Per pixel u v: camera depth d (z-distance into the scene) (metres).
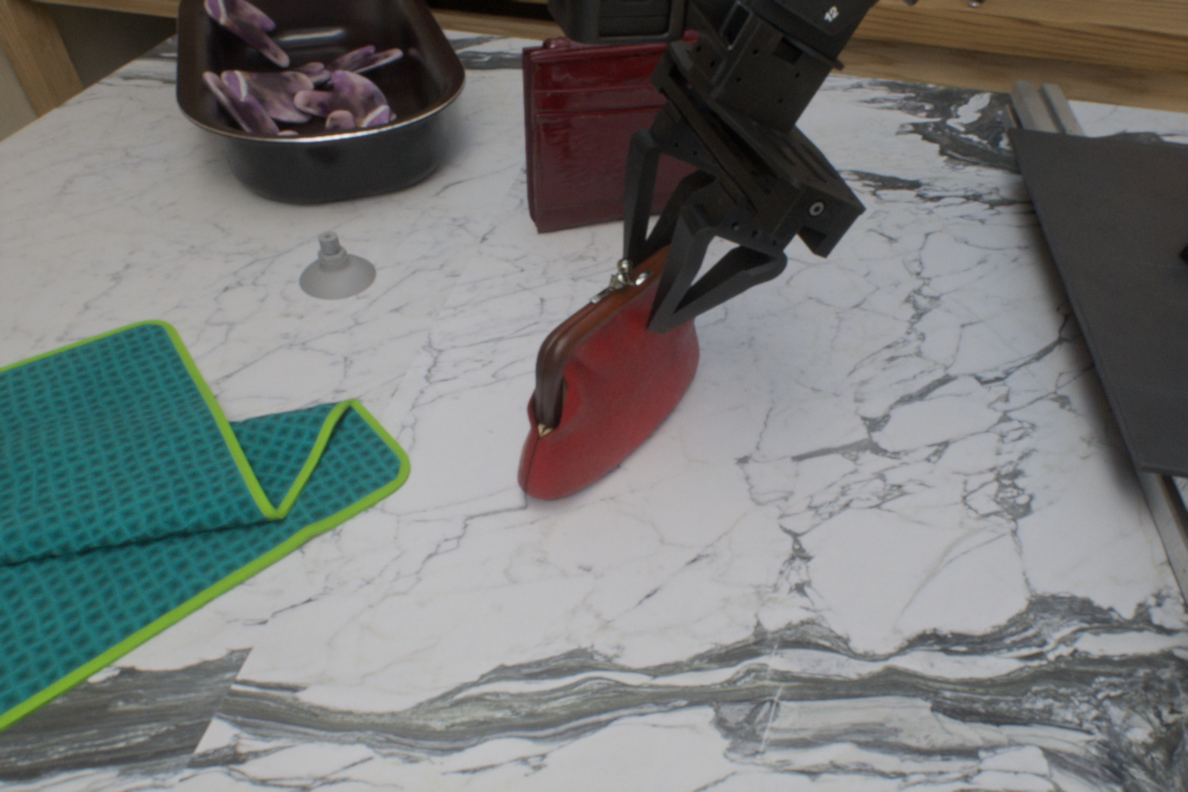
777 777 0.315
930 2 0.840
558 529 0.398
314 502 0.401
